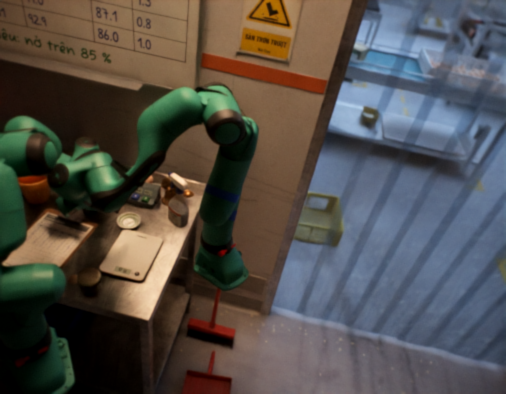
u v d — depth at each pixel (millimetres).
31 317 969
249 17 1398
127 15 1467
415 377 2277
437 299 2745
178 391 2028
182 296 2229
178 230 1647
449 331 2555
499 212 3647
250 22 1408
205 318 2370
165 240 1595
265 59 1481
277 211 1925
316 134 1625
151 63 1565
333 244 2985
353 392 2157
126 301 1358
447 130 4228
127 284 1410
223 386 2077
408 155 4201
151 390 1745
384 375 2258
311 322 2456
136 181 1076
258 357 2231
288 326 2411
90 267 1384
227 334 2185
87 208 1318
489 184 3994
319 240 3012
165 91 1646
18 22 1570
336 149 4081
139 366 1896
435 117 5033
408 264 2964
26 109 1848
